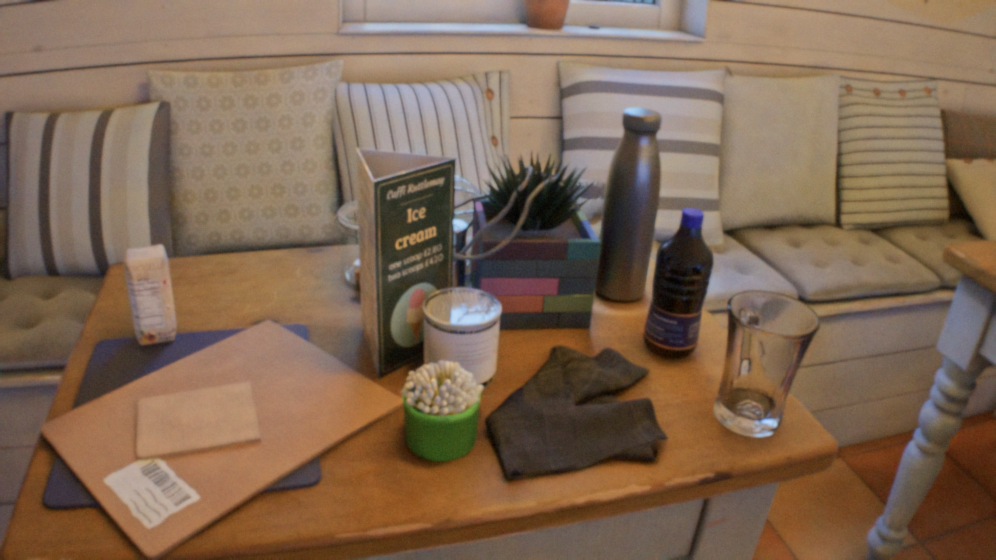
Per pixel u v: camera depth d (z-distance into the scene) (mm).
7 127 1335
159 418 619
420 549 565
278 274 916
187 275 898
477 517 567
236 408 643
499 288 800
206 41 1420
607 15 1752
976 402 1949
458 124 1501
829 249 1704
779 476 651
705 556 735
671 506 691
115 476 552
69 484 542
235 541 519
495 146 1601
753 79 1718
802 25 1756
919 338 1730
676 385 742
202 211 1420
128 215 1333
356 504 565
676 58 1719
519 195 775
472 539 573
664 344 772
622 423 654
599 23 1757
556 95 1680
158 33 1384
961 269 1128
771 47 1763
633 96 1607
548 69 1646
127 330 771
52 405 641
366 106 1449
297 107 1421
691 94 1633
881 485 1704
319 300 861
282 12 1437
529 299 811
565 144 1648
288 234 1494
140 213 1342
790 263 1636
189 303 835
